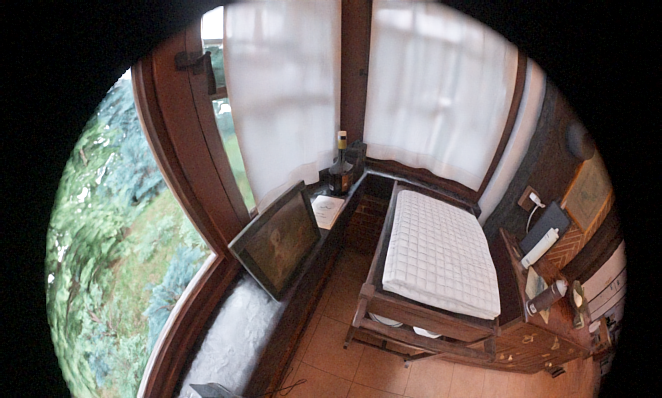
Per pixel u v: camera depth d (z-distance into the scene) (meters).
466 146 0.524
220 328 0.364
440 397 0.810
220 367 0.310
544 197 0.333
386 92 0.451
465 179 0.660
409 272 0.381
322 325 1.120
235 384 0.293
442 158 0.617
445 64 0.226
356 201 0.802
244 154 0.260
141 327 1.087
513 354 0.552
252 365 0.322
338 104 0.529
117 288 1.317
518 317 0.368
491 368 0.822
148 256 1.577
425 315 0.376
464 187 0.724
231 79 0.125
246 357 0.331
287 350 0.881
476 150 0.504
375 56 0.306
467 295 0.343
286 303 0.410
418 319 0.410
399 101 0.487
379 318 0.671
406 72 0.346
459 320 0.350
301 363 0.976
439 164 0.651
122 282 1.363
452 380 0.864
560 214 0.222
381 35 0.191
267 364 0.374
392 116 0.553
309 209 0.431
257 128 0.265
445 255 0.411
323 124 0.503
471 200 0.748
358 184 0.740
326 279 1.232
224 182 0.311
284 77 0.228
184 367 0.293
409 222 0.472
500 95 0.194
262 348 0.347
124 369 0.684
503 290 0.495
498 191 0.575
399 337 0.353
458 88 0.293
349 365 0.973
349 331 0.721
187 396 0.198
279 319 0.388
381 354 1.008
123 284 1.316
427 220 0.486
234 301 0.408
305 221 0.443
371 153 0.753
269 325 0.377
